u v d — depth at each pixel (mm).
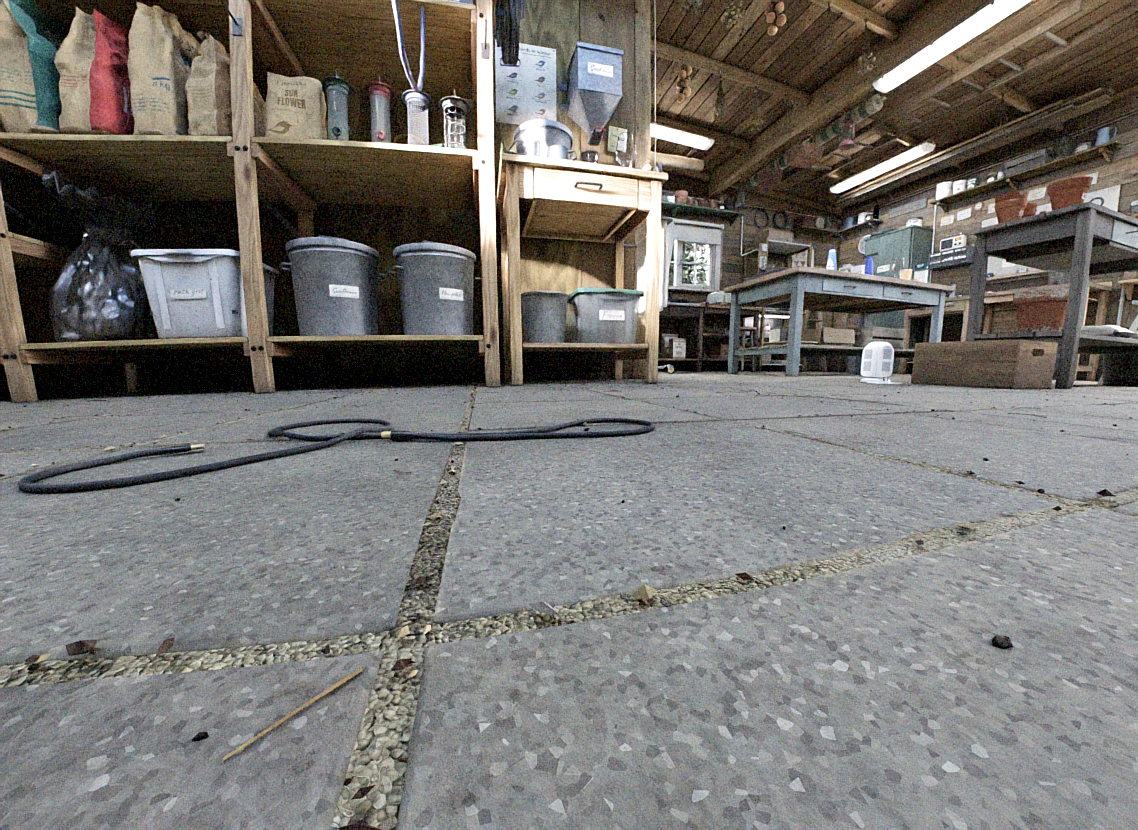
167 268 1096
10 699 73
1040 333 1542
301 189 1417
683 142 4081
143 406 818
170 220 1496
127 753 64
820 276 2737
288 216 1610
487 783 65
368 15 1169
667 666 93
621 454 324
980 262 1754
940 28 2248
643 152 1934
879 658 91
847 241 5603
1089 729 66
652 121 3870
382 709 81
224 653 96
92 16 960
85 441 390
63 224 1273
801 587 125
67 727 68
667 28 2825
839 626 105
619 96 1662
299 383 1749
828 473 262
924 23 2337
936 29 2273
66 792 56
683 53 3024
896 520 179
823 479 248
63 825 52
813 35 2722
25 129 950
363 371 1798
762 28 2723
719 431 435
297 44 1261
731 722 76
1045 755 62
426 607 118
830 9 2327
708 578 134
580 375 2071
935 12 2259
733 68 3146
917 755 66
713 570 139
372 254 1358
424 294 1367
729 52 3017
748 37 2824
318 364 1653
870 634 100
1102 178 2909
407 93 1227
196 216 1519
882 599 116
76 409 779
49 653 85
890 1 2336
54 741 65
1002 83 2646
